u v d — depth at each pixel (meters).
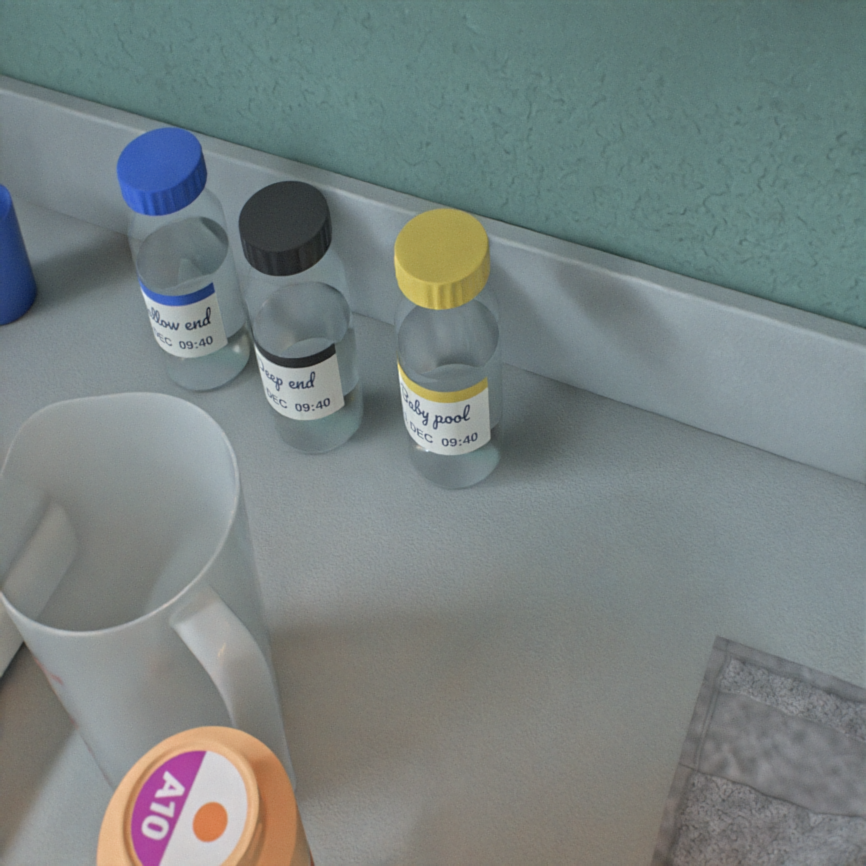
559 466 0.727
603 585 0.674
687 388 0.716
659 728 0.621
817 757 0.599
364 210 0.751
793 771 0.596
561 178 0.686
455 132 0.702
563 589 0.675
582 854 0.585
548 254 0.703
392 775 0.617
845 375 0.655
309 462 0.744
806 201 0.621
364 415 0.763
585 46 0.625
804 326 0.651
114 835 0.462
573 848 0.587
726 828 0.582
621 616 0.662
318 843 0.599
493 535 0.701
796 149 0.605
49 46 0.822
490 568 0.687
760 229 0.645
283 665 0.661
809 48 0.569
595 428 0.742
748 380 0.690
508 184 0.708
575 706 0.632
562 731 0.624
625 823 0.592
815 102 0.585
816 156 0.602
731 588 0.666
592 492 0.713
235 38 0.737
